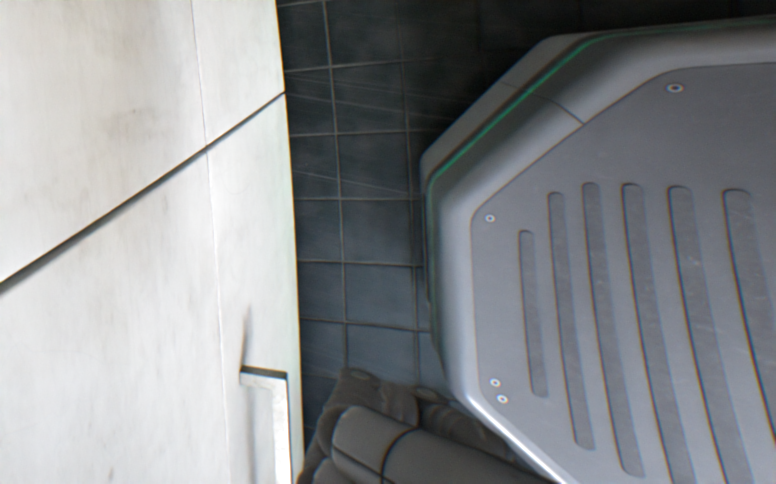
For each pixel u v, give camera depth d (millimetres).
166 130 297
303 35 755
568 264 424
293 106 772
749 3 519
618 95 399
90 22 230
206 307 341
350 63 722
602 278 414
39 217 186
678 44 384
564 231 423
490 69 628
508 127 465
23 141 182
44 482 175
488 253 455
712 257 385
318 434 138
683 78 381
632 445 419
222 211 385
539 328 438
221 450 357
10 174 174
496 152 454
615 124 401
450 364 484
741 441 393
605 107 404
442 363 506
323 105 748
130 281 245
